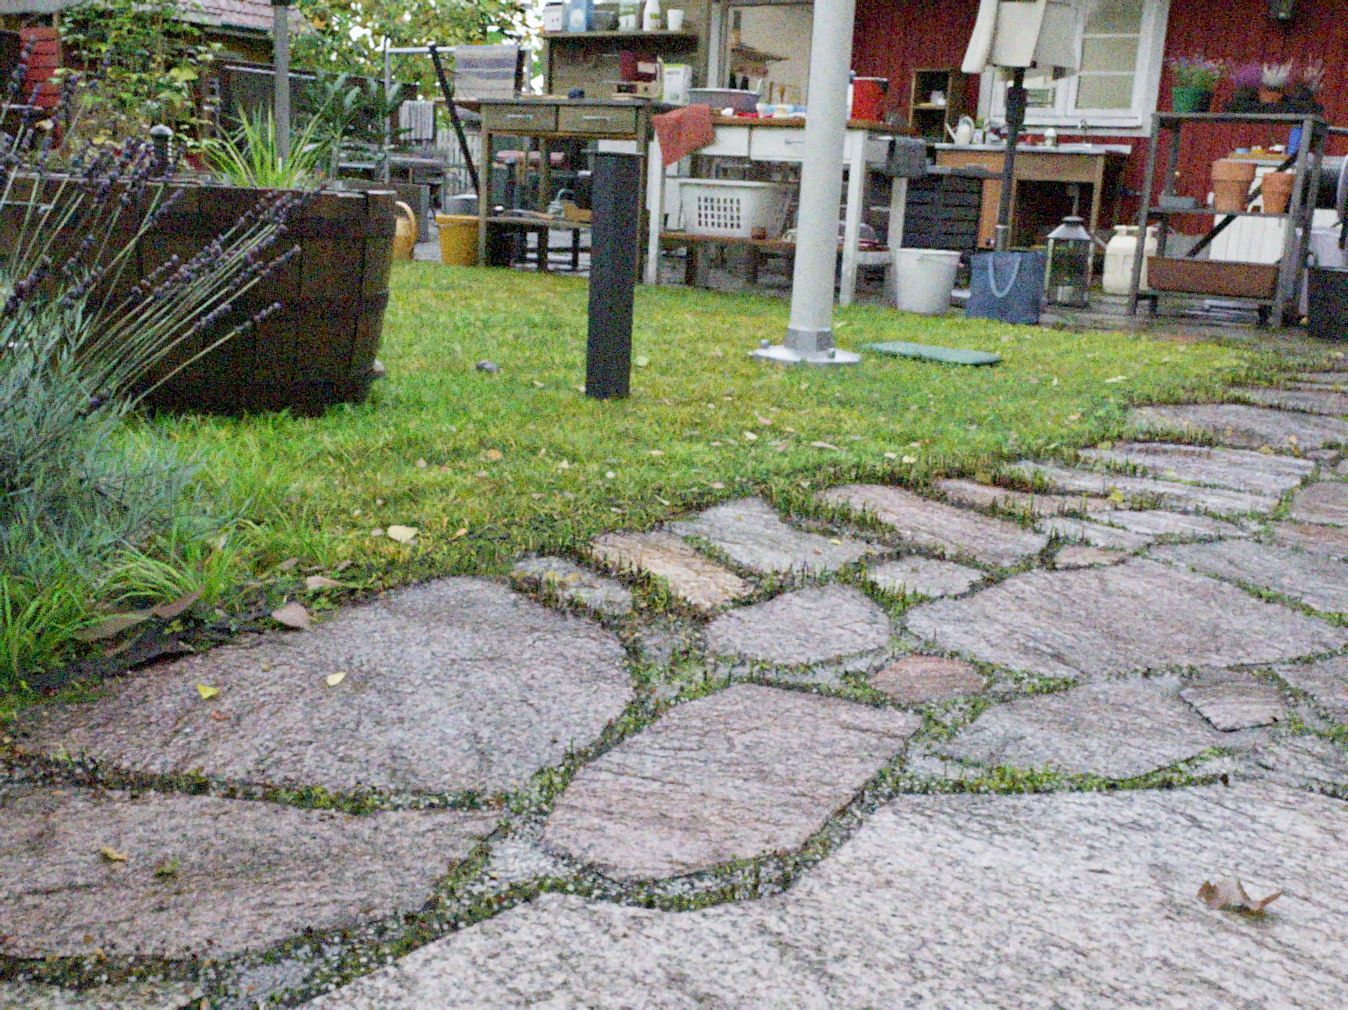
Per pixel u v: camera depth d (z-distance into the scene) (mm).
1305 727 1266
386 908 873
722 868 951
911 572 1730
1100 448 2700
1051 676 1384
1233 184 5988
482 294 5174
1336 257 6214
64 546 1359
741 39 13573
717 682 1303
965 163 10103
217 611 1386
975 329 4933
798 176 6843
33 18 14527
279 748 1102
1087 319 5845
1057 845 1008
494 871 931
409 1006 772
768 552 1791
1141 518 2108
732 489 2152
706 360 3774
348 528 1761
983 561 1800
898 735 1204
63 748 1080
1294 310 6185
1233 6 9412
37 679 1215
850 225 5610
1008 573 1740
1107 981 834
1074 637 1506
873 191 7694
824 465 2348
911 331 4845
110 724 1131
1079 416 3071
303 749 1103
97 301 2297
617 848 968
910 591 1647
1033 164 9810
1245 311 6891
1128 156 9927
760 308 5201
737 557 1759
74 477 1361
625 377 2904
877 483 2250
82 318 2323
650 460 2308
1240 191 5997
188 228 2258
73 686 1207
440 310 4606
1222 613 1626
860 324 4705
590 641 1405
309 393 2480
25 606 1230
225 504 1839
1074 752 1183
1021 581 1716
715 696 1270
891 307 5644
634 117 6150
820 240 3654
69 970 784
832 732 1201
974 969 839
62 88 14463
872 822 1029
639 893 909
